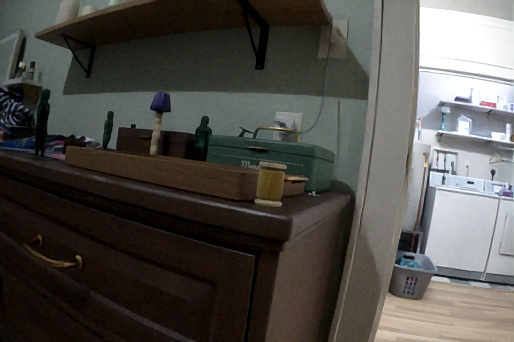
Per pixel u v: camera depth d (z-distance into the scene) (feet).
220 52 2.817
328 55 2.302
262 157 1.900
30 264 1.465
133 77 3.225
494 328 5.371
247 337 0.993
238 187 0.994
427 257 8.422
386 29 2.215
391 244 2.214
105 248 1.229
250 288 0.954
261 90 2.663
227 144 1.997
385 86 2.232
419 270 7.016
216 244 1.014
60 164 1.397
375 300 2.246
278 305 1.013
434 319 6.025
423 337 5.209
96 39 3.229
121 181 1.107
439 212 9.221
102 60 3.445
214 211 0.940
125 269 1.166
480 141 10.651
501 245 8.306
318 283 1.769
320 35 2.452
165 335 1.090
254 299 0.955
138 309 1.161
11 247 1.564
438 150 11.346
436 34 8.502
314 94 2.493
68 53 3.754
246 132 2.712
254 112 2.686
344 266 2.312
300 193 1.556
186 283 1.067
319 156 1.801
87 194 1.210
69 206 1.292
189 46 2.950
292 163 1.824
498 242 8.421
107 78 3.393
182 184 1.083
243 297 0.962
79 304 1.285
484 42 7.903
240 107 2.735
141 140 2.305
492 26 7.730
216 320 0.999
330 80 2.444
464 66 8.161
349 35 2.380
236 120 2.748
